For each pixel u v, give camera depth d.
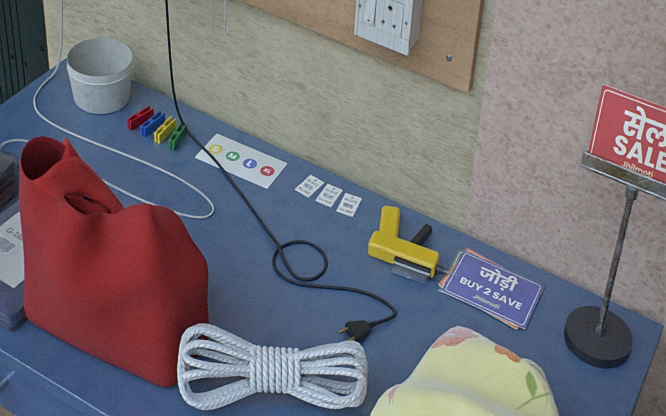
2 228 1.600
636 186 1.415
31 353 1.460
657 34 1.447
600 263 1.642
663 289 1.603
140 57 1.990
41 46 2.134
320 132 1.832
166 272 1.348
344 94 1.770
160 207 1.403
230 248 1.649
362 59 1.721
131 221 1.334
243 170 1.797
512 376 1.327
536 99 1.583
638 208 1.569
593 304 1.614
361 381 1.388
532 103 1.590
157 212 1.384
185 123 1.889
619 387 1.491
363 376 1.376
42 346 1.471
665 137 1.374
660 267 1.590
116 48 1.944
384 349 1.512
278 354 1.385
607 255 1.629
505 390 1.322
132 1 1.942
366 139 1.784
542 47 1.544
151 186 1.750
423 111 1.699
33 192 1.338
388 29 1.591
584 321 1.563
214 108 1.943
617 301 1.654
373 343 1.519
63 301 1.351
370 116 1.760
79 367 1.447
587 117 1.552
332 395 1.380
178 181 1.765
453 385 1.328
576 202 1.620
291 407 1.421
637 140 1.395
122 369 1.450
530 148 1.623
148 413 1.396
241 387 1.396
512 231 1.704
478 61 1.609
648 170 1.403
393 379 1.471
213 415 1.401
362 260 1.651
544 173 1.628
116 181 1.753
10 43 2.392
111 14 1.984
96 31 2.024
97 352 1.417
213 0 1.838
